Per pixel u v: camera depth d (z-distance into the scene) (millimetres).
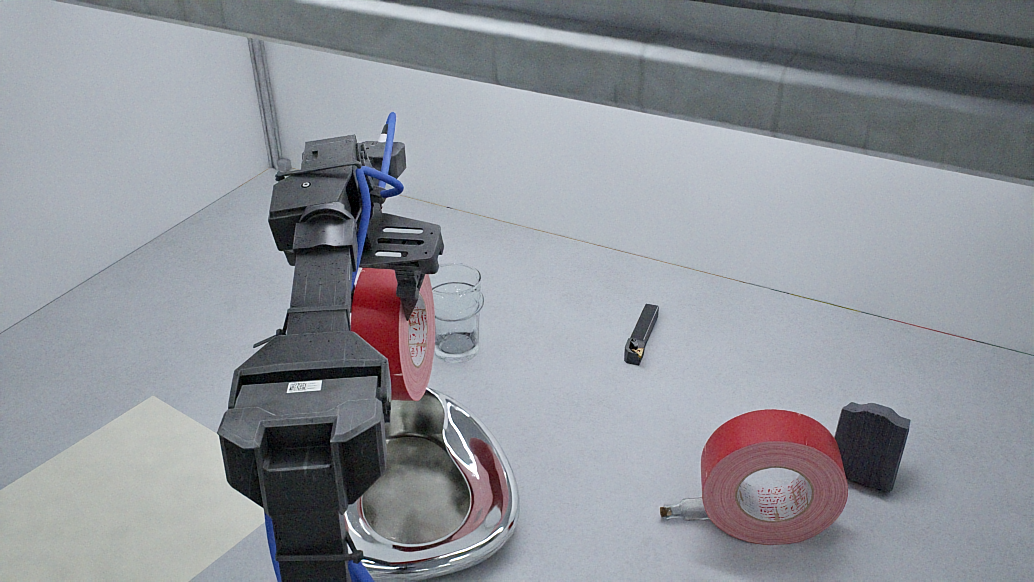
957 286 1400
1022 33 85
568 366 1402
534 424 1303
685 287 1557
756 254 1530
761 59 99
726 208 1517
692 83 102
